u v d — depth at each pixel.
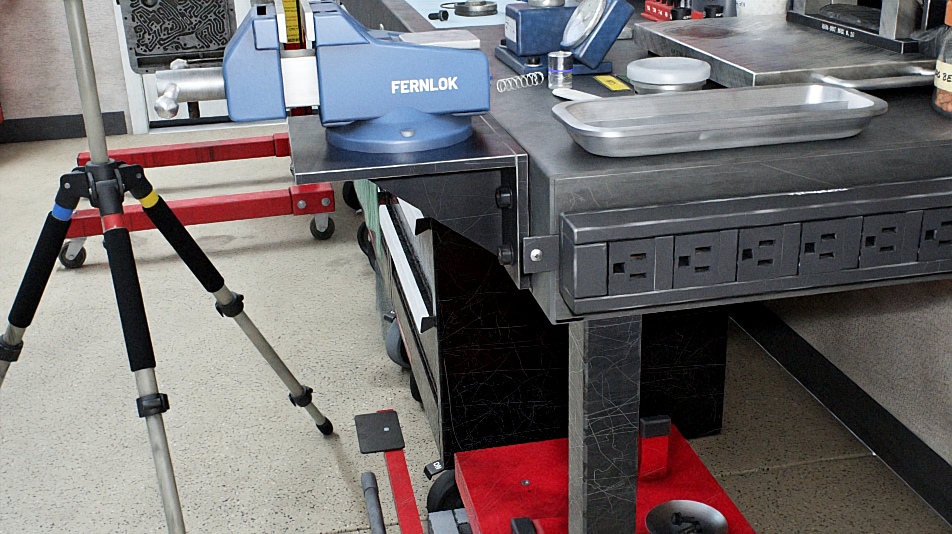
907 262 0.659
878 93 0.806
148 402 1.434
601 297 0.623
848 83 0.748
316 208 3.046
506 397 1.586
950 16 0.713
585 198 0.638
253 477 1.922
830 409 2.080
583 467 0.716
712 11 1.077
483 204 0.730
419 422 2.091
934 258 0.660
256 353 2.408
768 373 2.241
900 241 0.650
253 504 1.841
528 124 0.747
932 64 0.783
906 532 1.710
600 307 0.625
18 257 3.055
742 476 1.876
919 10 0.806
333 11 0.671
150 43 3.054
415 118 0.697
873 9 0.925
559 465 1.439
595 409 0.699
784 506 1.787
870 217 0.640
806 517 1.756
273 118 0.687
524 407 1.598
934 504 1.763
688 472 1.413
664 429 1.369
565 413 1.617
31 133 4.350
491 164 0.671
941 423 1.725
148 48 3.062
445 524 1.559
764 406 2.109
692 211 0.626
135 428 2.103
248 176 3.775
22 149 4.241
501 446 1.491
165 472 1.435
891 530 1.716
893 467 1.876
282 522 1.788
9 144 4.326
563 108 0.694
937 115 0.736
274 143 3.653
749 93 0.732
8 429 2.114
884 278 0.660
